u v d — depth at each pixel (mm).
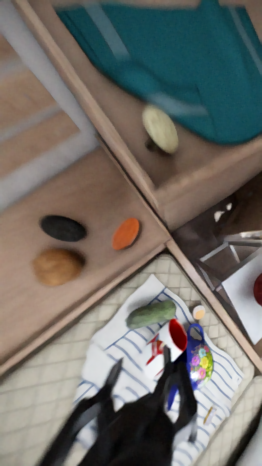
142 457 70
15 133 199
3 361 246
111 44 156
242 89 231
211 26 206
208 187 289
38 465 77
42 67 178
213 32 208
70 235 266
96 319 295
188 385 128
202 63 203
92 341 277
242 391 431
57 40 141
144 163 169
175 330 321
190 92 186
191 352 281
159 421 100
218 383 390
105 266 313
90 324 290
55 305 277
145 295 327
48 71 185
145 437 90
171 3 193
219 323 417
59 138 244
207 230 1185
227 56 219
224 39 211
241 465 373
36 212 272
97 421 103
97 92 153
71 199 295
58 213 285
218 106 210
